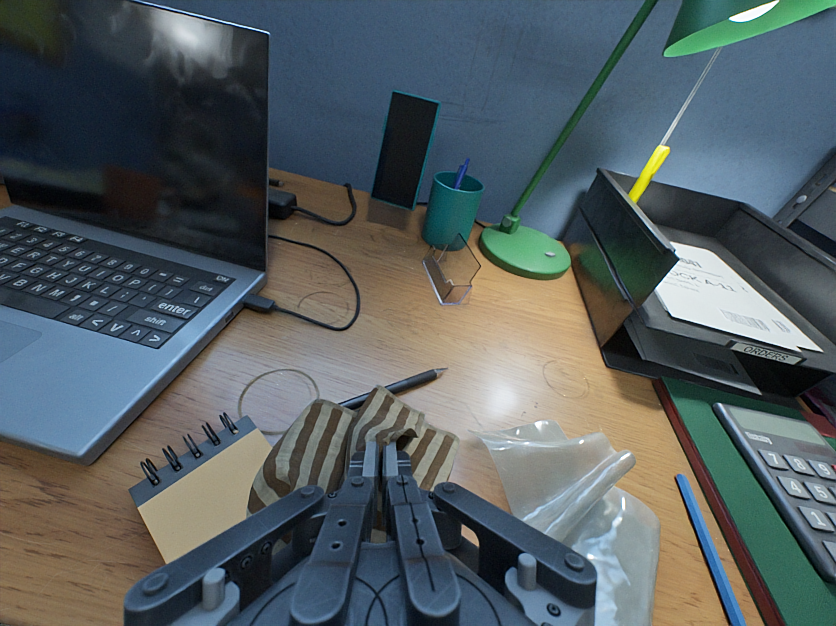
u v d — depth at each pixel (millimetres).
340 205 585
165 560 186
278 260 435
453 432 293
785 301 444
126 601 78
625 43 372
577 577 88
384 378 324
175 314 312
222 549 94
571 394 351
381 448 166
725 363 431
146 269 352
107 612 178
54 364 257
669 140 532
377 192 499
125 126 334
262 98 304
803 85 463
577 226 583
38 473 218
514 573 98
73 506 209
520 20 476
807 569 242
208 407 271
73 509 207
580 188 604
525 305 457
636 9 447
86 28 302
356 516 103
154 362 273
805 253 433
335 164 663
